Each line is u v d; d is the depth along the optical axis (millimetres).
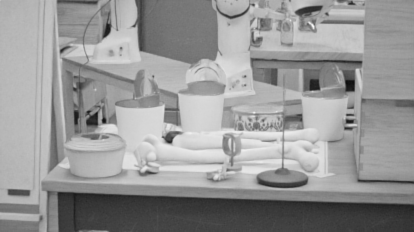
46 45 2528
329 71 2712
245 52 3366
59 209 2313
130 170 2368
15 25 2533
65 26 6676
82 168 2294
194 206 2280
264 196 2221
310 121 2694
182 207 2284
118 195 2295
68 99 4284
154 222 2298
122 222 2307
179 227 2294
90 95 5183
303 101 2706
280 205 2257
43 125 2530
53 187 2272
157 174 2332
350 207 2240
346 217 2246
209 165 2418
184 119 2737
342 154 2544
